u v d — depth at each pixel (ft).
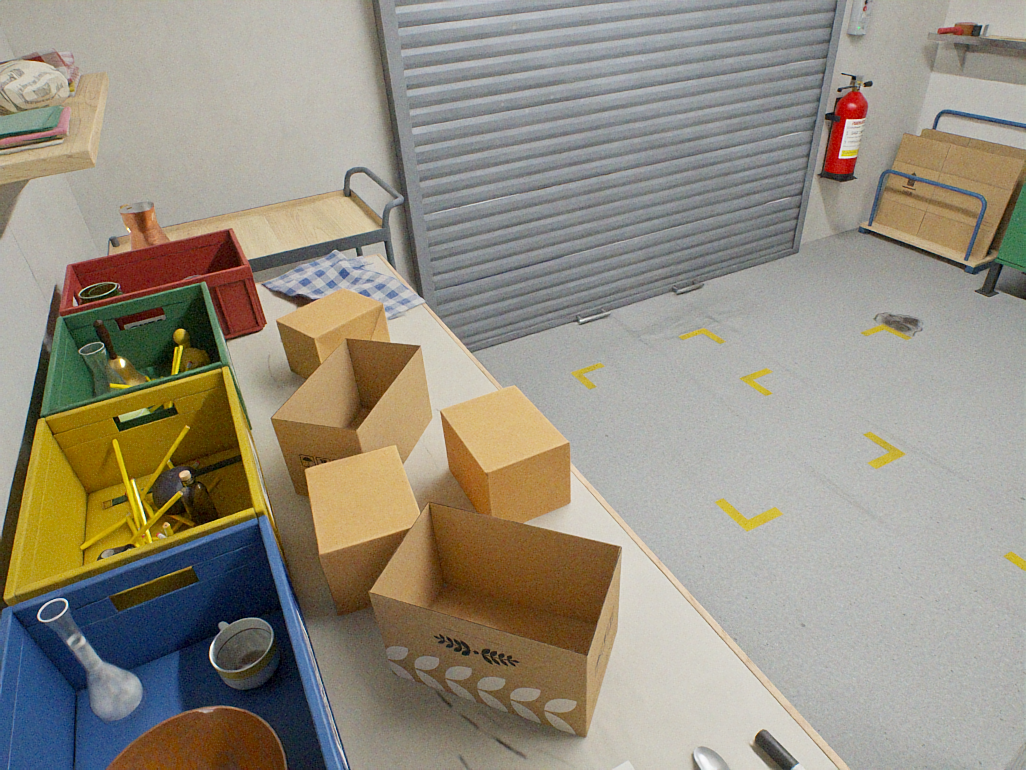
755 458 7.906
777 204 11.784
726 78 10.030
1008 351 9.413
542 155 9.330
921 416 8.340
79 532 3.349
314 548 3.282
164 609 2.665
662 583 2.968
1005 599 6.057
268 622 2.882
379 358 3.953
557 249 10.198
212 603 2.761
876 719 5.241
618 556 2.437
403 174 8.539
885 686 5.462
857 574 6.418
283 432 3.342
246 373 4.707
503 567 2.809
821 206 12.672
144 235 6.061
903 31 11.367
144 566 2.522
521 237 9.815
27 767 2.093
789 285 11.536
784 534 6.904
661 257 11.210
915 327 10.118
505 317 10.376
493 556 2.790
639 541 3.181
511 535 2.668
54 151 2.588
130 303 4.531
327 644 2.821
